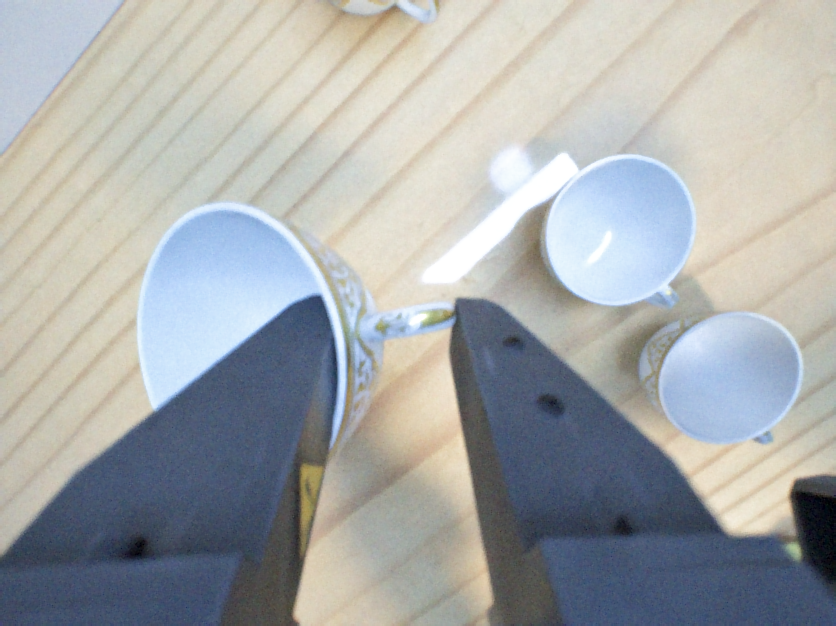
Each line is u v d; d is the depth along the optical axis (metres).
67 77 0.256
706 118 0.243
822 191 0.248
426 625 0.325
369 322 0.087
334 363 0.084
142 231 0.273
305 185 0.262
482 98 0.247
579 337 0.273
